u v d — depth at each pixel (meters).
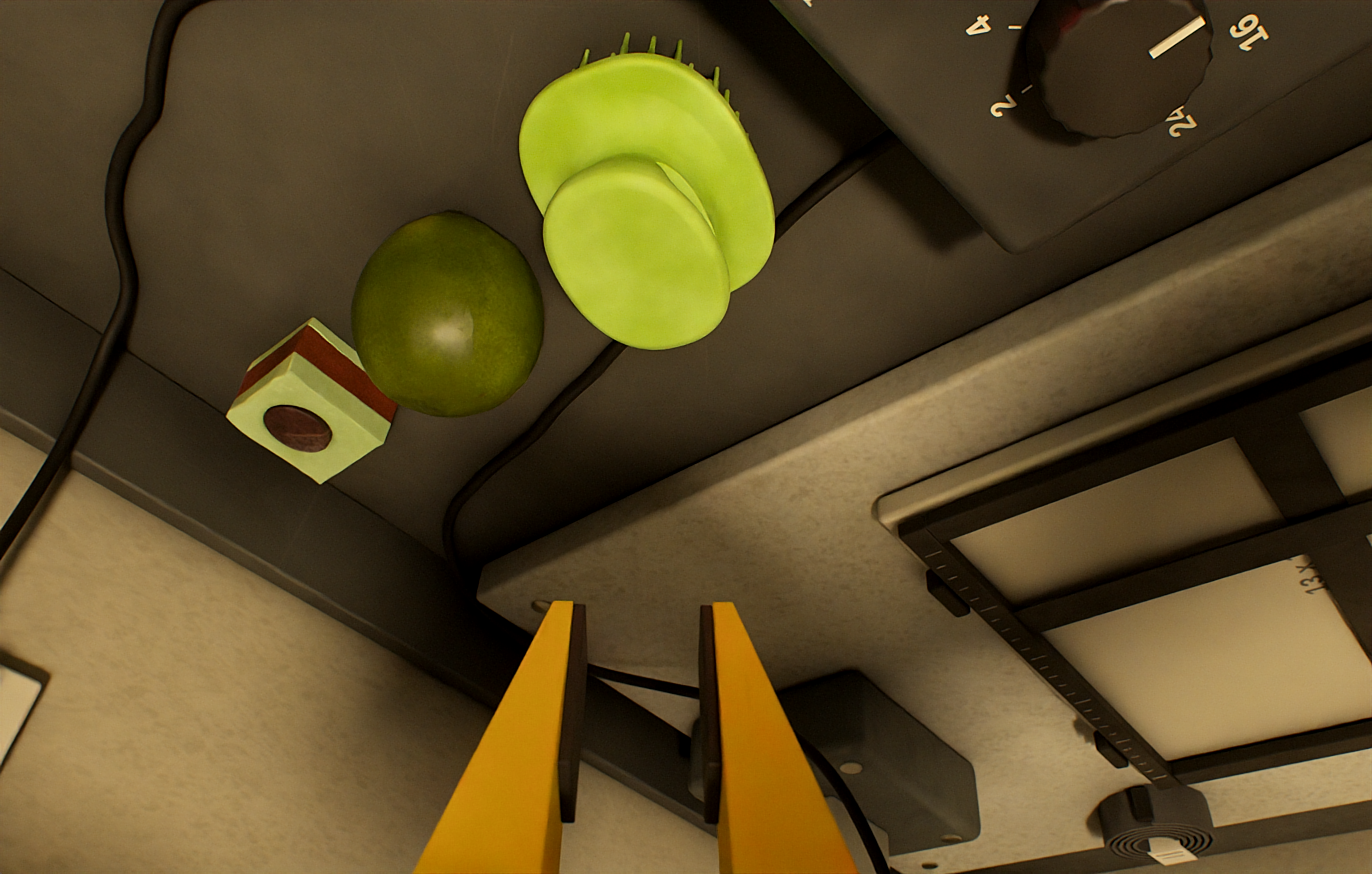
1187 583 0.449
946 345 0.421
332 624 0.522
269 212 0.408
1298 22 0.252
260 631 0.490
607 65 0.312
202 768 0.445
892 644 0.553
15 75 0.373
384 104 0.368
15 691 0.392
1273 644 0.492
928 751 0.598
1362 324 0.352
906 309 0.414
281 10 0.345
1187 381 0.386
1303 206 0.343
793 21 0.266
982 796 0.681
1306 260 0.350
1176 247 0.369
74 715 0.413
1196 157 0.353
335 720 0.503
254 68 0.362
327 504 0.528
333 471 0.473
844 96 0.349
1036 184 0.292
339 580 0.516
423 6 0.339
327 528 0.522
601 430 0.486
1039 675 0.533
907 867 0.784
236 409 0.446
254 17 0.348
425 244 0.364
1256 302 0.365
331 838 0.478
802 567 0.509
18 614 0.411
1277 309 0.367
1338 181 0.339
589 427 0.485
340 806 0.488
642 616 0.556
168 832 0.424
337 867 0.475
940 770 0.600
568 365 0.456
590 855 0.598
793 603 0.533
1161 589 0.454
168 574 0.466
